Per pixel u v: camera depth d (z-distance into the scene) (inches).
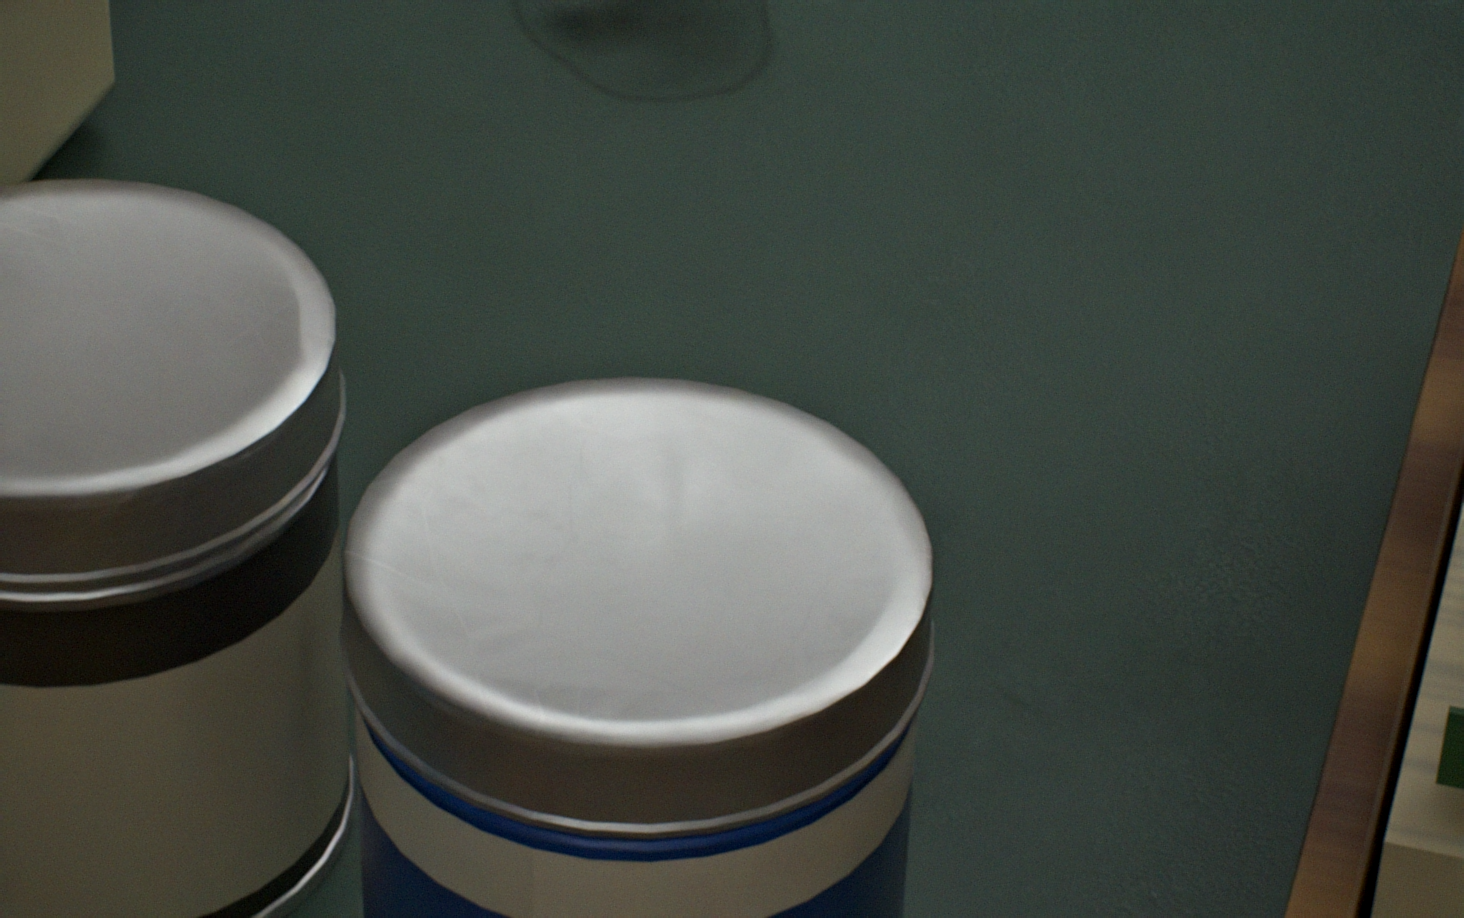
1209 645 24.65
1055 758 23.76
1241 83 29.98
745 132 29.26
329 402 21.09
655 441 20.52
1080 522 25.61
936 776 23.60
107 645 20.65
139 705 20.95
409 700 19.04
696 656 19.14
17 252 21.76
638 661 19.10
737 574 19.66
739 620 19.37
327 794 22.54
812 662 19.13
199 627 20.84
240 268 21.69
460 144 29.03
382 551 19.71
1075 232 28.31
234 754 21.51
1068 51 30.29
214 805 21.61
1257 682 24.37
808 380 26.79
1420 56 30.36
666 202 28.49
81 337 21.13
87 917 21.77
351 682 19.67
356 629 19.37
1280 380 26.92
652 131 29.24
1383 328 27.44
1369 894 18.83
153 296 21.45
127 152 28.84
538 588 19.53
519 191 28.55
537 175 28.73
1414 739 17.52
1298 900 17.70
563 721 18.71
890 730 19.44
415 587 19.51
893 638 19.26
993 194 28.67
